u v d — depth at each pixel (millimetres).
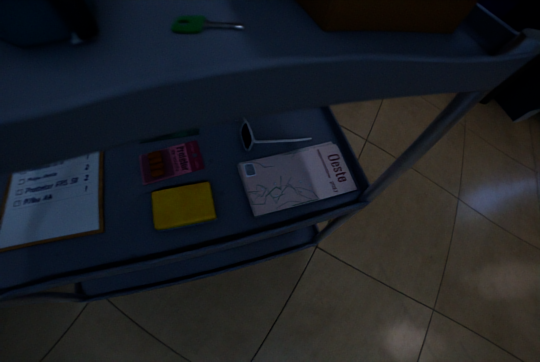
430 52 191
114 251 413
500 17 1455
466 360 817
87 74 134
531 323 912
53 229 405
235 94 129
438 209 1119
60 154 118
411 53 184
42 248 390
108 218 437
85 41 148
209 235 451
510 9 1420
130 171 485
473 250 1041
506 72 190
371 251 992
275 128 572
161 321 786
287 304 870
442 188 1180
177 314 806
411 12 179
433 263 993
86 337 717
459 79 177
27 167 116
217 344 778
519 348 861
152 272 724
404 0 166
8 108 117
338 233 1012
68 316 736
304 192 500
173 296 833
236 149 536
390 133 1287
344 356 798
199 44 154
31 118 92
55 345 694
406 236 1038
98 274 373
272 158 525
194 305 829
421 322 872
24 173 443
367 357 800
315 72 132
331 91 150
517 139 1468
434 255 1010
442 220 1095
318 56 127
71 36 145
